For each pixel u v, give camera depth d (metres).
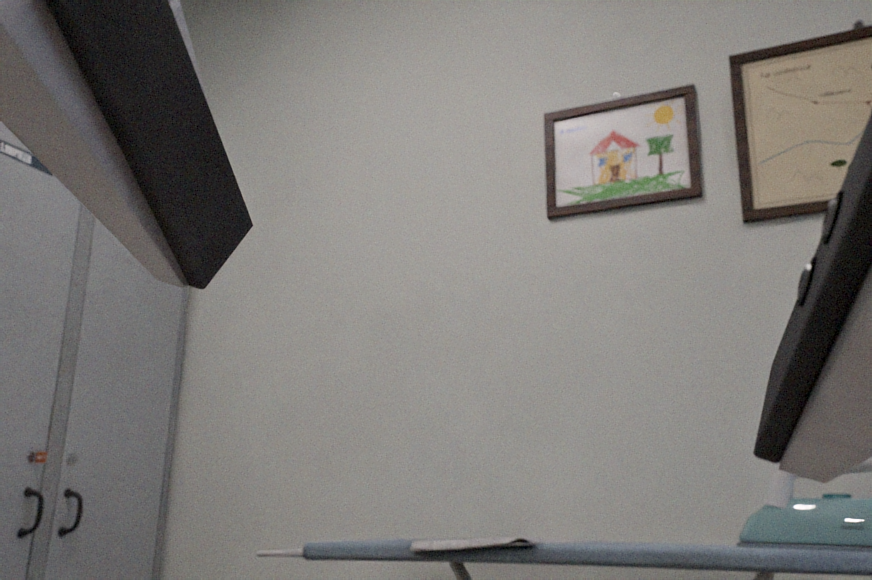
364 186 2.187
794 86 1.804
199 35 2.559
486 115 2.095
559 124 2.000
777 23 1.863
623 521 1.722
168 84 0.071
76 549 1.882
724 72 1.881
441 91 2.167
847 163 1.723
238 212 0.085
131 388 2.070
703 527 1.662
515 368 1.895
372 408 2.012
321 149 2.272
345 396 2.050
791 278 1.715
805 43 1.810
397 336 2.035
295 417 2.090
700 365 1.740
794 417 0.062
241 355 2.202
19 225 1.828
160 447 2.140
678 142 1.873
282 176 2.301
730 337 1.731
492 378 1.911
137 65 0.067
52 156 0.071
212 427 2.179
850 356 0.052
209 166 0.079
